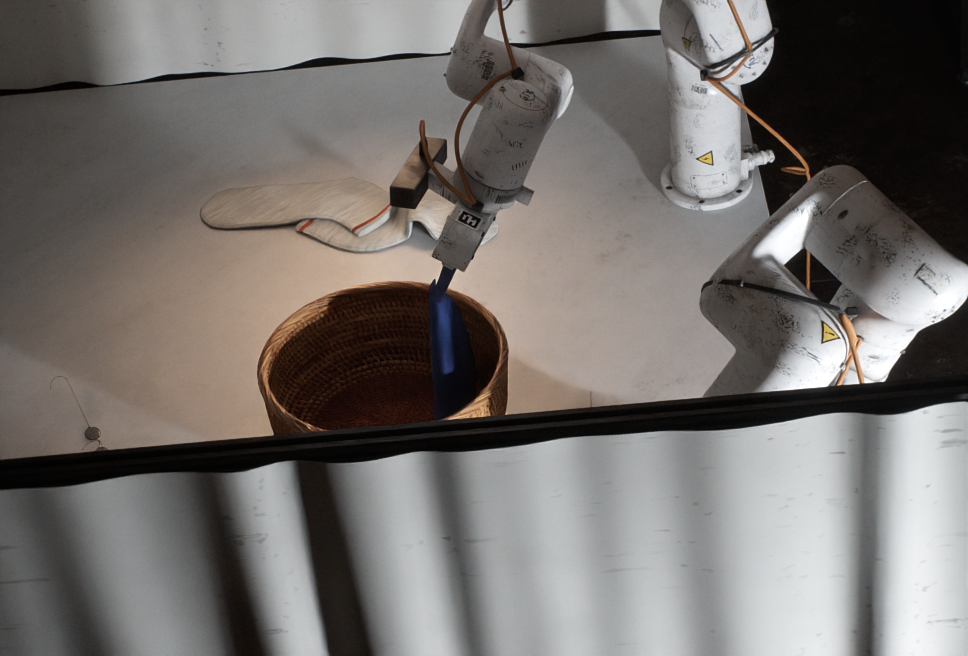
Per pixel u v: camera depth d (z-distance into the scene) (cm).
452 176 252.2
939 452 162.0
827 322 201.1
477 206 247.6
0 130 332.2
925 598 171.9
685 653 174.7
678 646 174.1
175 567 166.6
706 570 168.3
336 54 339.4
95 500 161.3
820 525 166.4
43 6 332.0
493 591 168.7
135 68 337.9
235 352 288.7
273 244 305.5
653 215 303.3
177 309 296.4
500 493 162.2
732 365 205.2
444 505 163.1
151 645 171.4
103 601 167.7
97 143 327.5
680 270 293.8
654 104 323.2
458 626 171.7
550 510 163.8
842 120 437.7
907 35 458.3
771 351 200.9
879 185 420.8
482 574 167.5
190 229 309.7
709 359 279.9
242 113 330.3
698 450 160.2
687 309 287.6
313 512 163.3
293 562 166.5
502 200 248.3
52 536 163.3
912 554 168.1
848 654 176.0
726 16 276.4
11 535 163.3
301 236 306.3
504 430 160.7
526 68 248.3
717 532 165.5
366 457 161.6
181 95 335.3
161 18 333.6
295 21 334.8
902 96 442.1
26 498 160.9
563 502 163.5
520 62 248.4
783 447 160.5
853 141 432.1
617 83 328.1
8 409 283.9
